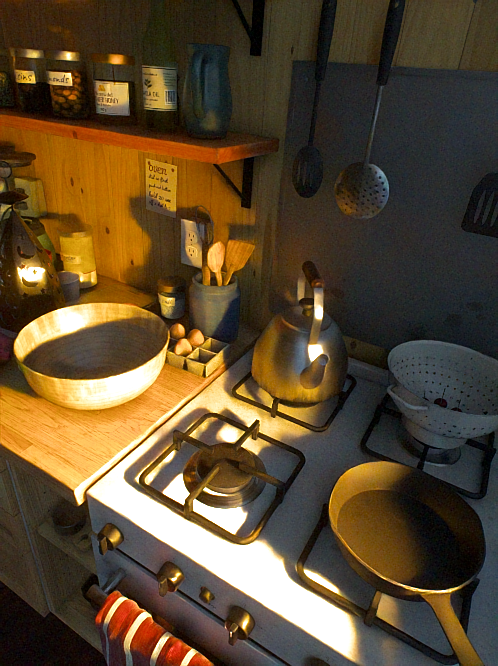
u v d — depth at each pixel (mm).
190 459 768
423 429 788
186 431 808
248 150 835
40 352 880
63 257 1246
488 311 856
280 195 975
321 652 546
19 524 1027
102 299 1209
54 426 803
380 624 542
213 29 905
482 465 805
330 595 568
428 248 865
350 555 546
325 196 926
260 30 855
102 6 1011
